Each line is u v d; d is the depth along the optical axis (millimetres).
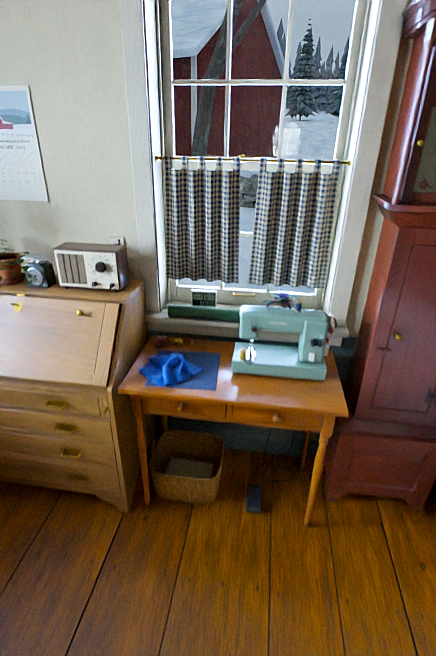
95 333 1569
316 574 1617
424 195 1263
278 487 2024
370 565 1653
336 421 1850
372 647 1380
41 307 1618
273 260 1775
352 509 1907
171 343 1875
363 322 1703
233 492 1991
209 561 1661
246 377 1618
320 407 1444
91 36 1419
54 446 1721
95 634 1406
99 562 1649
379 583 1585
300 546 1729
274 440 2188
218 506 1913
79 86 1503
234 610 1487
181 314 1837
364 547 1727
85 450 1701
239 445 2246
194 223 1714
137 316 1764
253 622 1451
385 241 1476
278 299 1824
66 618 1452
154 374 1609
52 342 1581
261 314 1540
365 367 1613
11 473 1861
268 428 2163
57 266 1647
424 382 1601
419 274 1399
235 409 1540
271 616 1471
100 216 1738
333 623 1450
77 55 1454
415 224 1309
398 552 1707
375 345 1557
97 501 1928
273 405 1454
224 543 1737
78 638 1393
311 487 1690
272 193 1603
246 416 1548
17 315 1623
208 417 1581
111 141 1582
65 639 1389
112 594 1533
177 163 1722
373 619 1463
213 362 1720
